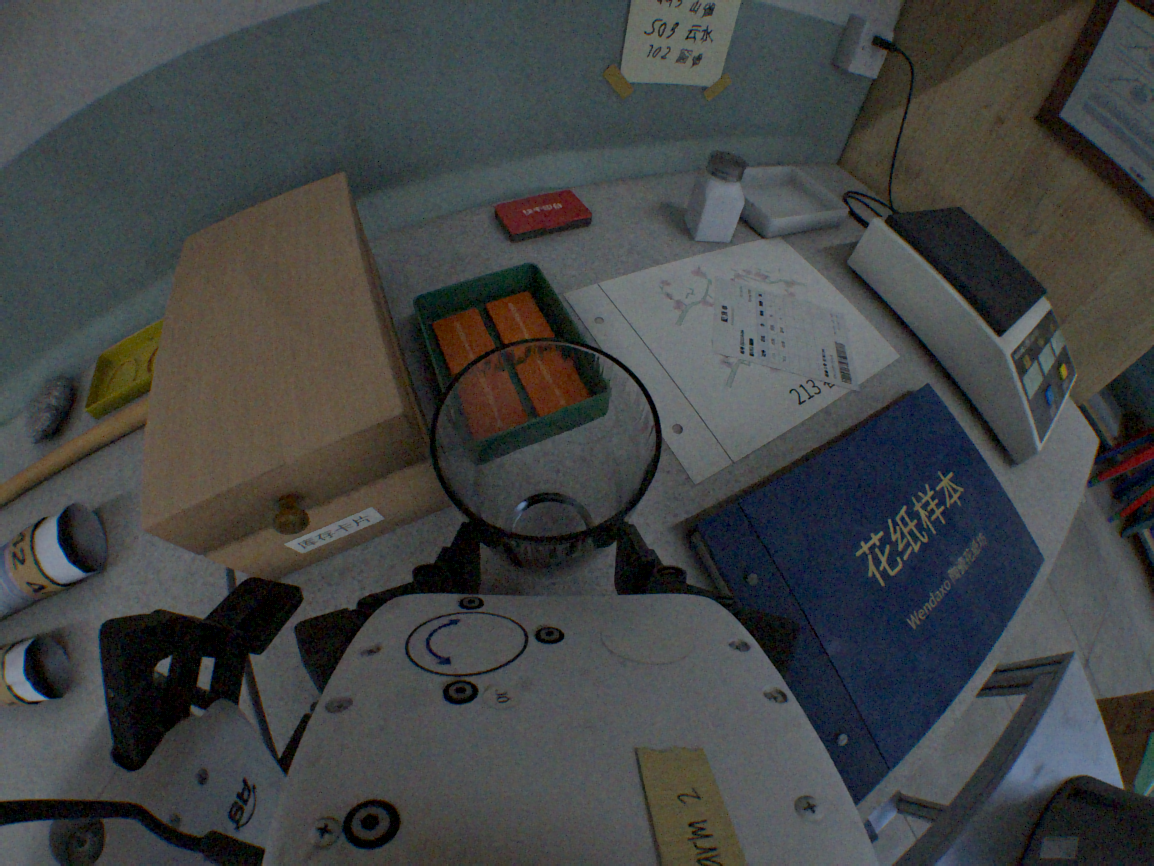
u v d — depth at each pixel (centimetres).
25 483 19.8
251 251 22.7
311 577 23.2
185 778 5.9
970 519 26.5
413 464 21.0
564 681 7.0
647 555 14.9
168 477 14.2
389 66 28.3
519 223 41.3
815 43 41.9
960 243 37.7
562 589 24.7
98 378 27.7
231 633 10.4
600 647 8.2
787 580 23.7
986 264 36.3
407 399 20.4
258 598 12.9
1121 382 146.2
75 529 18.4
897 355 38.1
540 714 6.0
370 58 26.8
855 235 50.4
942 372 37.8
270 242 23.2
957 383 37.2
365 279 21.4
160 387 16.6
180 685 8.7
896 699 19.3
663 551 26.4
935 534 25.7
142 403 25.9
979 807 21.8
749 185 53.2
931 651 20.9
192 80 19.4
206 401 16.5
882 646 21.3
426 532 25.8
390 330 26.6
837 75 47.8
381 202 39.2
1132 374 115.5
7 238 14.8
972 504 27.3
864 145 58.4
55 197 16.8
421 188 40.3
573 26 32.1
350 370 18.1
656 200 48.5
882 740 17.9
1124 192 22.8
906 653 21.0
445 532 25.9
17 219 14.7
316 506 19.2
